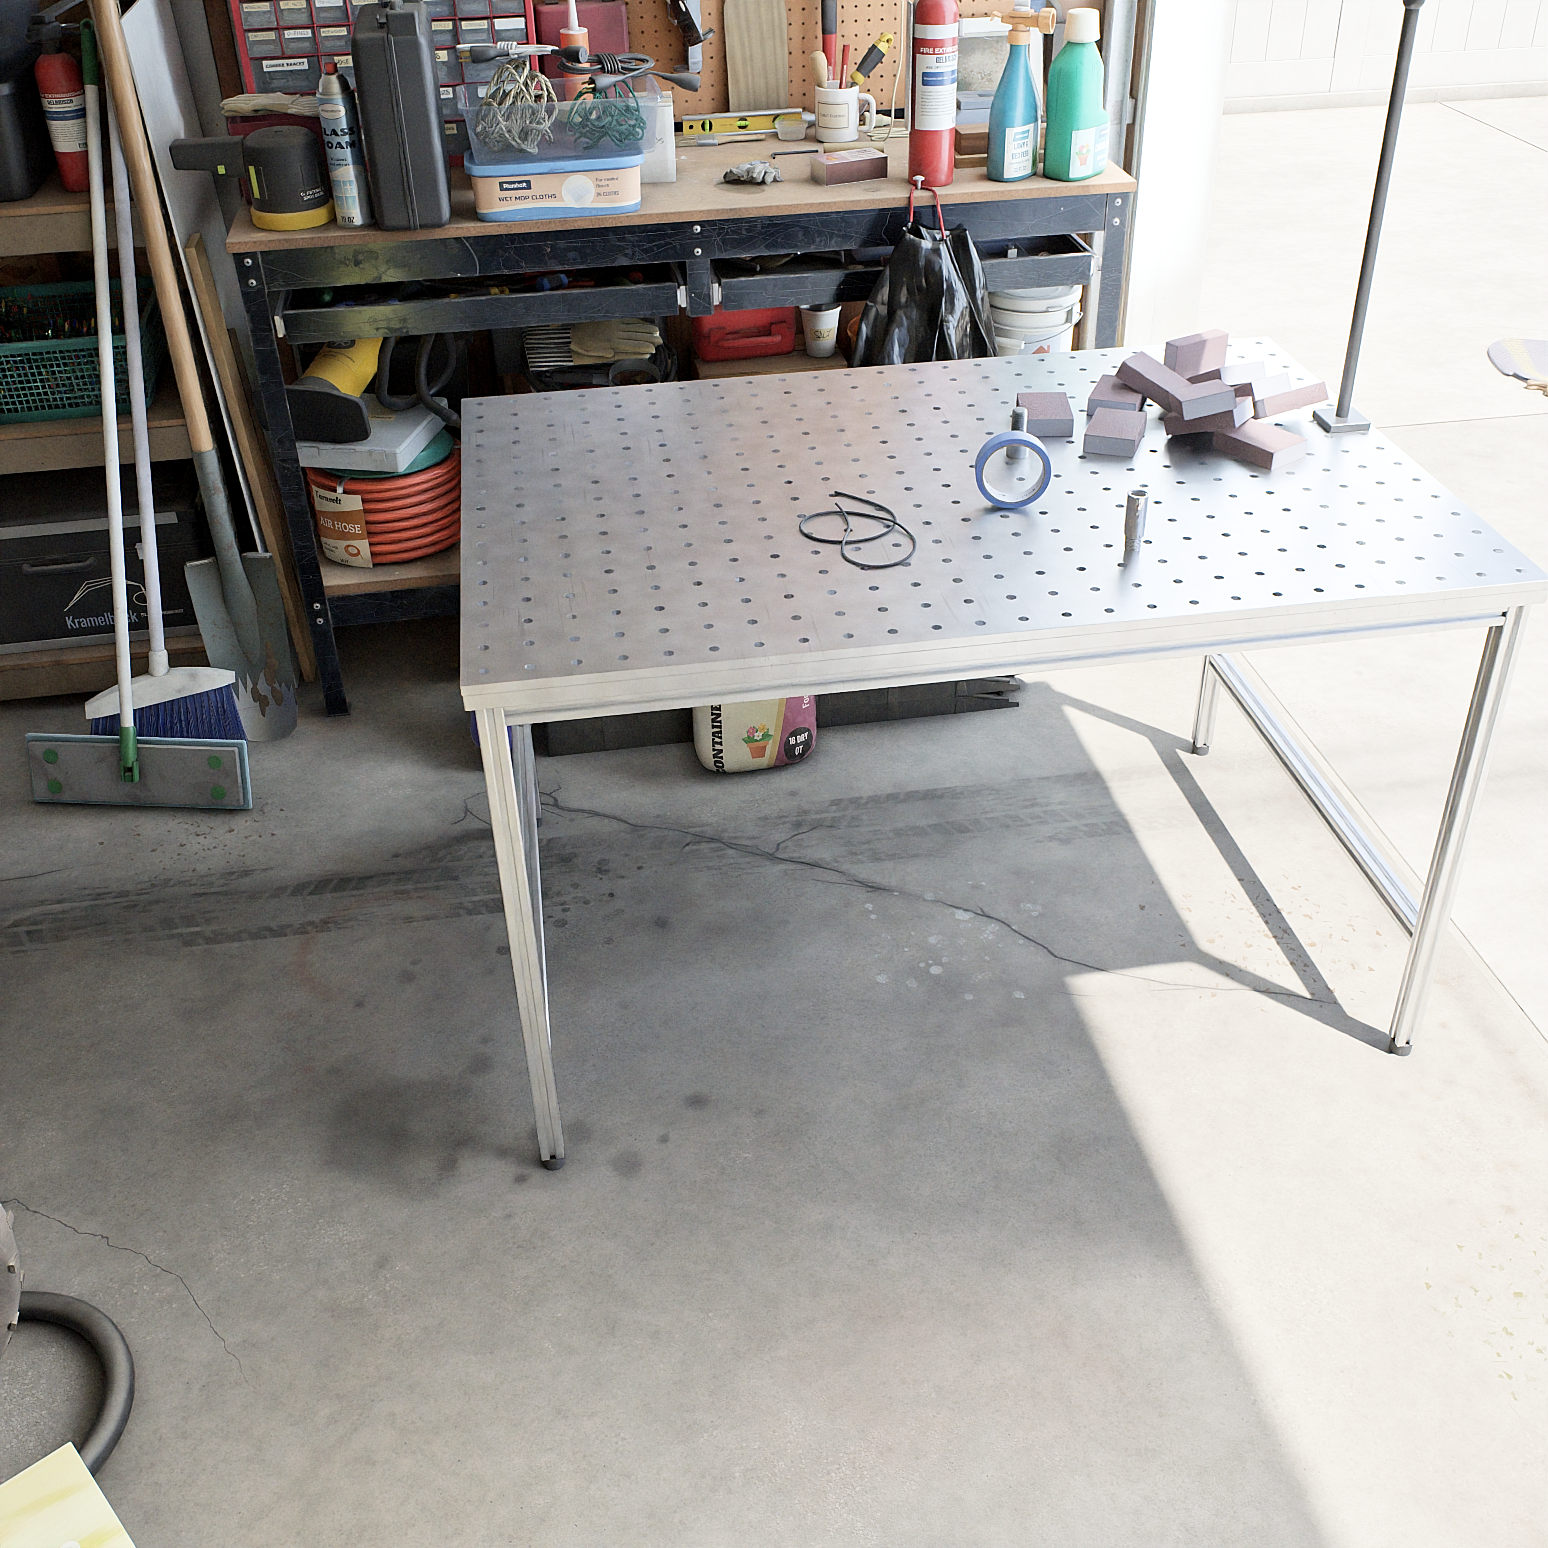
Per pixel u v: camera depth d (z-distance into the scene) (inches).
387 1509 71.40
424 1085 92.63
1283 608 74.32
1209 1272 80.90
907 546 79.87
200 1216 85.12
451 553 123.10
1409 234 220.11
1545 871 106.47
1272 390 89.46
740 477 86.91
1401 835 109.99
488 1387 76.36
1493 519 148.84
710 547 80.21
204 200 119.50
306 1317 79.79
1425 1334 77.66
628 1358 77.52
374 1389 76.39
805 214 110.17
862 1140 88.55
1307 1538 69.42
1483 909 103.44
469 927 104.06
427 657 132.22
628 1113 90.54
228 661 119.34
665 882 107.45
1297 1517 70.22
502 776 73.24
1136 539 78.51
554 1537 70.19
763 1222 84.07
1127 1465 72.41
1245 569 77.19
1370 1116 89.19
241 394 118.38
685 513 83.43
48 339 119.87
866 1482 72.01
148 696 116.41
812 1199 85.26
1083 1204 84.60
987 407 94.18
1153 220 127.69
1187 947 101.04
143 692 116.22
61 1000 99.13
